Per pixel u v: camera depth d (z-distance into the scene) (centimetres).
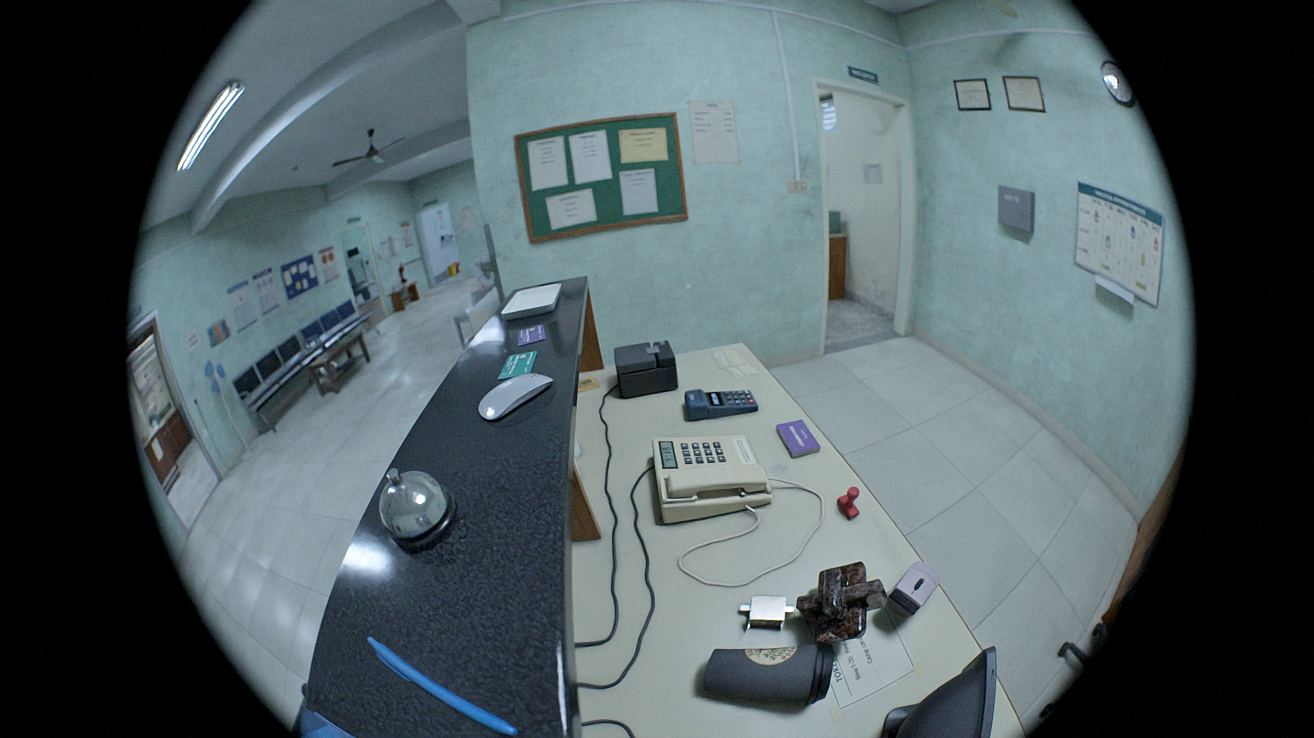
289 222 284.3
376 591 17.1
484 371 54.3
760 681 26.3
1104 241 60.5
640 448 81.6
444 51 181.7
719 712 26.8
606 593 47.6
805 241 223.1
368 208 515.6
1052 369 120.6
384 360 367.2
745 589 45.7
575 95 163.9
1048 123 73.2
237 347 185.6
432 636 14.9
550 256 201.0
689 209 203.5
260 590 53.6
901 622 31.9
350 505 144.3
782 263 227.0
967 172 165.0
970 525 99.3
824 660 25.5
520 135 166.4
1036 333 134.1
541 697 12.3
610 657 36.5
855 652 30.4
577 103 166.3
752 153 194.1
